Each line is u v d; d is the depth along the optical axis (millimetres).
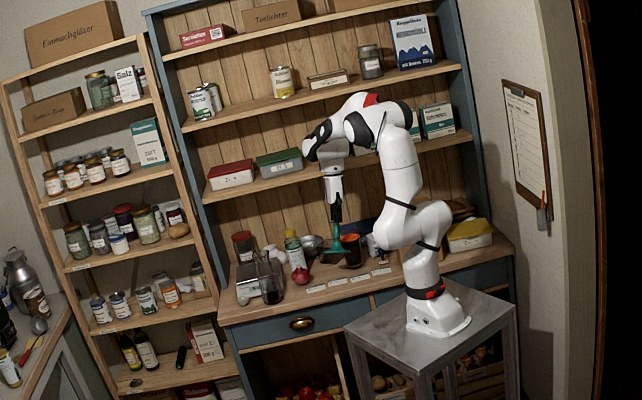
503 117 2090
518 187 2073
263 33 2215
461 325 1823
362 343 1925
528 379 2436
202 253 2421
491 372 2501
